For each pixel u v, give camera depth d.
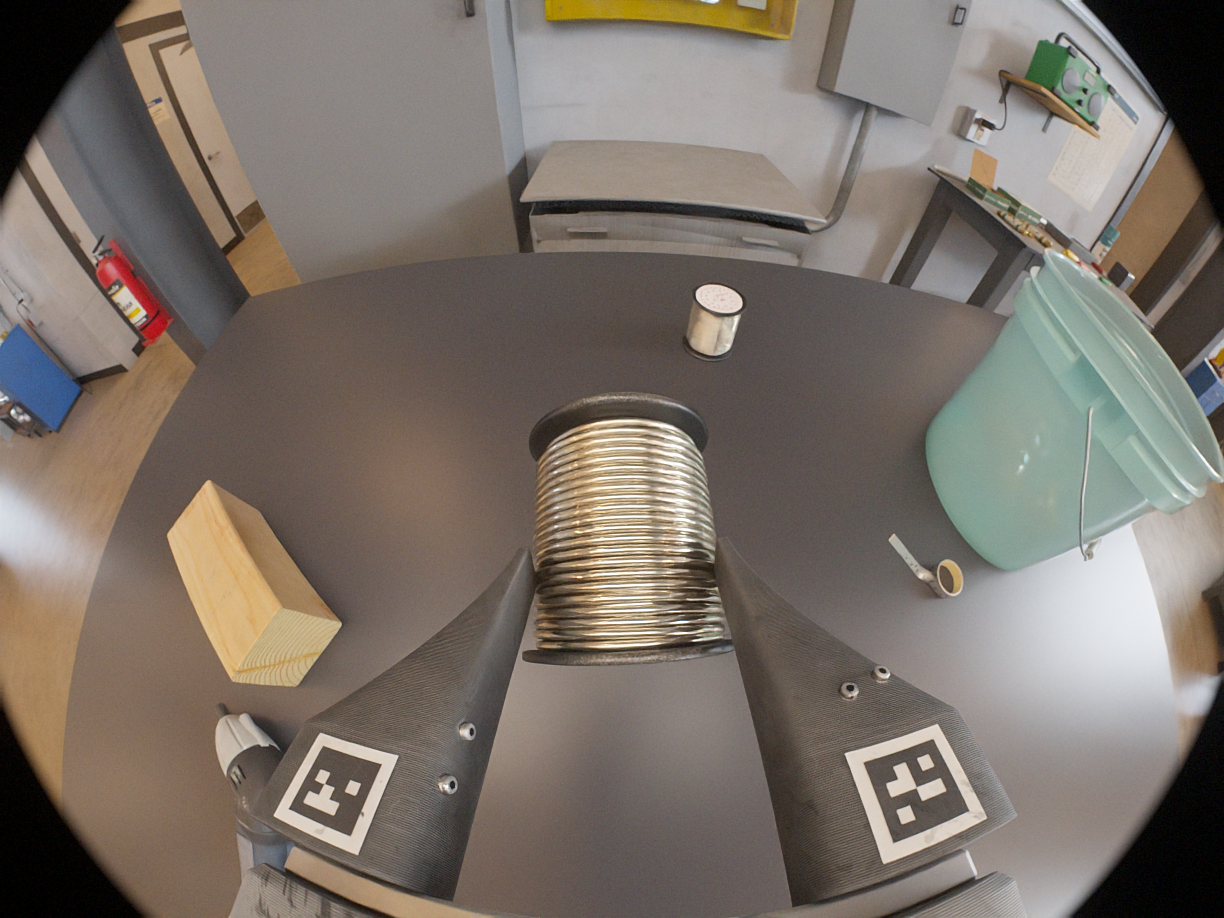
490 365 0.481
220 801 0.181
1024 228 0.642
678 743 0.262
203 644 0.270
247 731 0.205
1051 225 0.751
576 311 0.539
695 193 0.720
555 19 0.621
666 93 0.861
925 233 1.008
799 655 0.062
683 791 0.239
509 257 0.629
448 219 0.998
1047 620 0.277
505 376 0.470
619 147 0.924
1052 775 0.173
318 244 1.006
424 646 0.072
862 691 0.051
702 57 0.753
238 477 0.388
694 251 0.824
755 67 0.756
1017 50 0.399
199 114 1.590
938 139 0.788
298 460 0.403
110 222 0.555
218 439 0.422
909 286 1.208
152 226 0.784
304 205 0.875
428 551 0.350
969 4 0.326
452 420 0.434
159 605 0.282
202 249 1.090
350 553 0.344
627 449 0.115
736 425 0.431
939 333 0.556
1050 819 0.142
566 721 0.273
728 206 0.700
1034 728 0.212
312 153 0.740
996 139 0.695
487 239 1.067
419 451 0.411
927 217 0.977
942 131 0.758
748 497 0.383
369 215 0.951
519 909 0.178
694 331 0.465
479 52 0.597
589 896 0.188
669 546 0.103
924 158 0.864
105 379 1.688
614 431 0.118
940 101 0.611
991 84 0.545
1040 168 0.696
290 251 1.007
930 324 0.569
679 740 0.263
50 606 0.703
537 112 0.919
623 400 0.120
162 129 1.298
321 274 1.111
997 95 0.565
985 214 0.718
